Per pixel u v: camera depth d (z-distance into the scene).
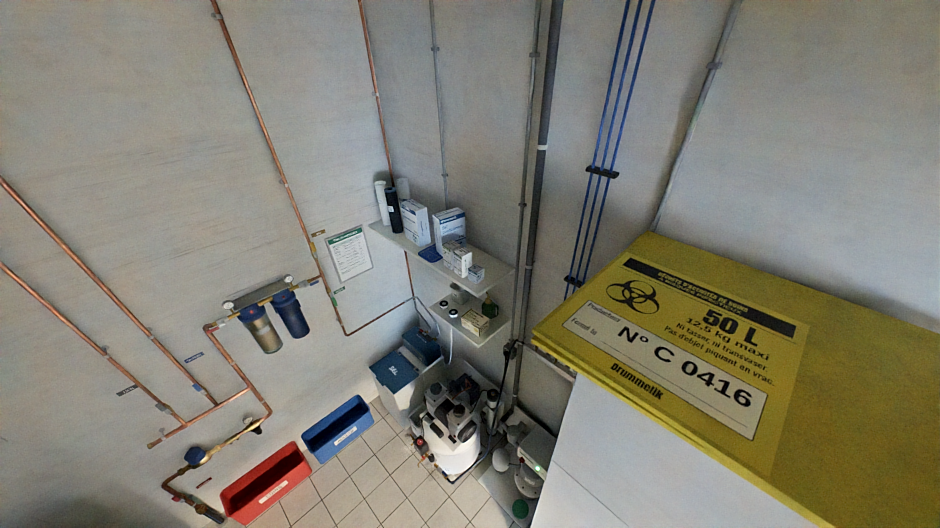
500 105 1.179
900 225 0.648
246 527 2.025
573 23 0.892
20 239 1.041
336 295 2.004
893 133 0.603
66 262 1.134
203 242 1.396
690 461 0.661
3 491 1.274
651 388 0.552
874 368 0.582
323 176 1.640
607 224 1.097
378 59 1.539
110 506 1.583
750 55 0.686
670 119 0.836
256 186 1.448
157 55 1.082
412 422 2.346
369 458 2.344
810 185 0.712
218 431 1.825
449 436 1.967
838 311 0.697
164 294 1.376
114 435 1.466
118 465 1.531
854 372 0.576
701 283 0.774
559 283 1.380
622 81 0.851
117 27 1.001
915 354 0.606
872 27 0.568
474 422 1.930
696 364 0.590
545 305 1.507
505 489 2.145
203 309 1.507
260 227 1.532
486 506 2.106
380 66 1.552
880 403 0.529
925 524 0.401
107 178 1.119
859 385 0.555
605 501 0.968
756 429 0.495
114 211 1.165
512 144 1.221
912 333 0.647
